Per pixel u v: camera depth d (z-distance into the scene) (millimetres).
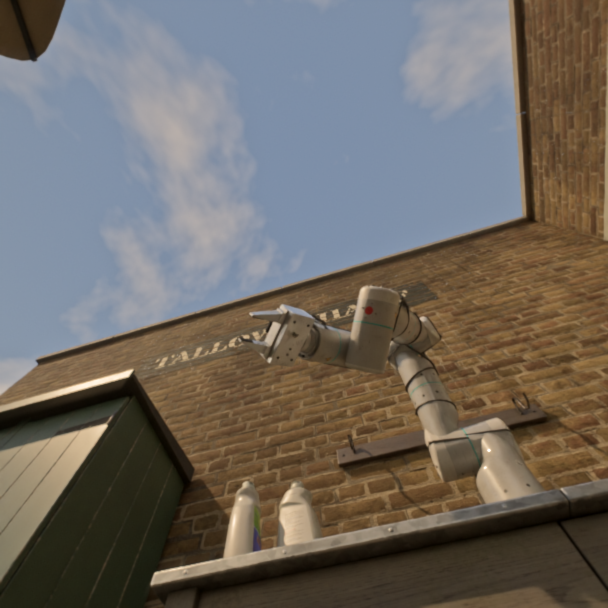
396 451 1451
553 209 3085
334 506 1336
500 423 982
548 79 2738
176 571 624
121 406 1362
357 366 917
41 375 3598
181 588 615
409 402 1714
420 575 542
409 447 1446
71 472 1077
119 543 1159
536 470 1231
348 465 1478
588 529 530
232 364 2594
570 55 2484
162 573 628
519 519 554
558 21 2507
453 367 1844
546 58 2699
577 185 2748
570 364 1628
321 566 594
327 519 1295
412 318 1076
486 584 508
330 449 1594
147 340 3600
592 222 2699
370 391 1873
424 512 1215
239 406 2101
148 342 3537
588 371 1559
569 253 2594
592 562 494
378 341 913
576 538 524
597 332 1764
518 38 2896
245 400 2138
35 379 3547
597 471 1168
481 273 2725
